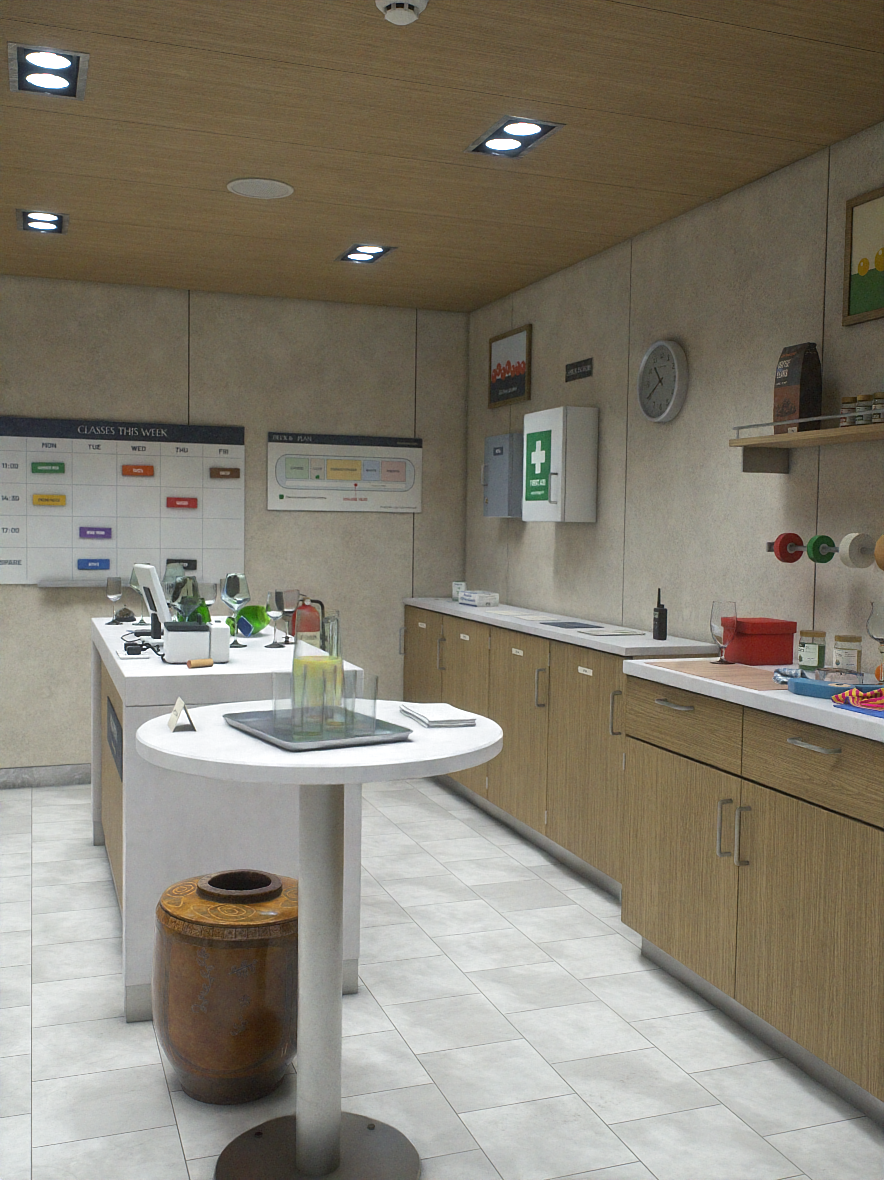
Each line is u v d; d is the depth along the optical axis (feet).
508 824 16.392
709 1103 8.653
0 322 17.800
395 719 7.778
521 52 9.081
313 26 8.664
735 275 12.695
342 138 11.194
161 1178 7.556
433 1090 8.784
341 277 17.663
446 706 8.014
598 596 15.799
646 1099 8.698
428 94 10.006
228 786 10.033
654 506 14.367
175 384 18.759
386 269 16.991
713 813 9.984
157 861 9.860
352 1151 7.798
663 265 14.139
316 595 19.775
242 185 12.753
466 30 8.691
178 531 18.867
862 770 8.183
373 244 15.467
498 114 10.468
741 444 11.477
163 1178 7.557
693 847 10.289
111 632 13.317
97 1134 8.082
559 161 11.797
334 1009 7.484
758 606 12.318
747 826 9.510
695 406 13.471
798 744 8.662
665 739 10.731
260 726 7.380
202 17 8.539
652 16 8.401
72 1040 9.524
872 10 8.247
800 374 10.925
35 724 18.323
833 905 8.491
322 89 9.929
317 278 17.702
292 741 6.898
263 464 19.329
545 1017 10.114
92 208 13.885
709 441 13.195
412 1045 9.533
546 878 14.077
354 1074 9.018
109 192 13.188
